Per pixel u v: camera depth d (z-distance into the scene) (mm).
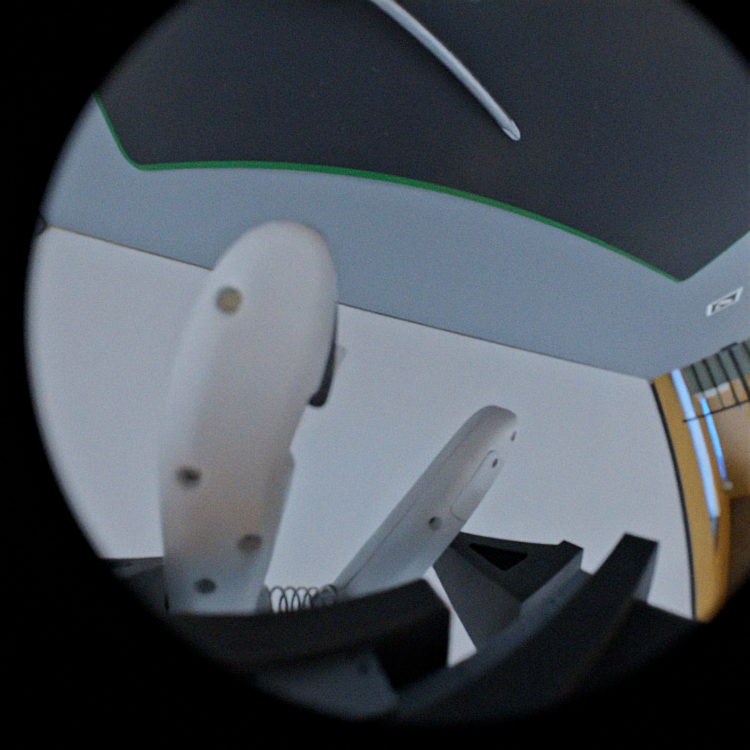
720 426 2854
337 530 123
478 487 68
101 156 55
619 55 52
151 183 82
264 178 102
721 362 1092
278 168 96
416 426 194
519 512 198
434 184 113
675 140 76
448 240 153
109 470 62
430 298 211
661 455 501
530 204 124
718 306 241
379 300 210
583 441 310
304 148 90
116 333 93
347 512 133
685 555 359
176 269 137
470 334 277
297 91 67
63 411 53
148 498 70
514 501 202
